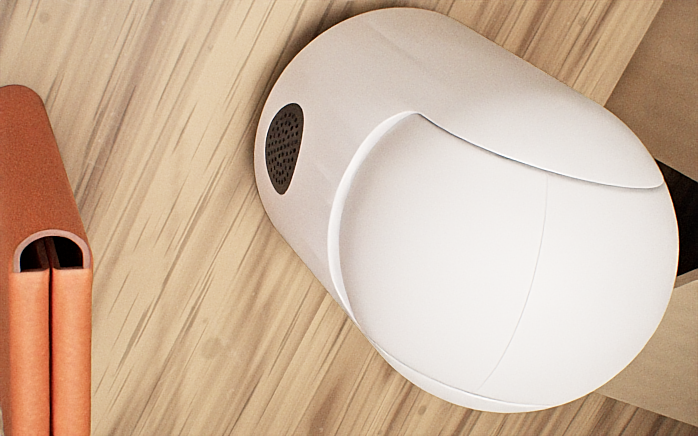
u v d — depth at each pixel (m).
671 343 0.317
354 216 0.216
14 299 0.185
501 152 0.199
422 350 0.207
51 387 0.200
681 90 0.301
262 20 0.278
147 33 0.269
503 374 0.204
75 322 0.190
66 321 0.189
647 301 0.205
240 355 0.316
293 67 0.266
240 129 0.288
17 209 0.193
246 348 0.315
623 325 0.203
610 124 0.211
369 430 0.344
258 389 0.323
